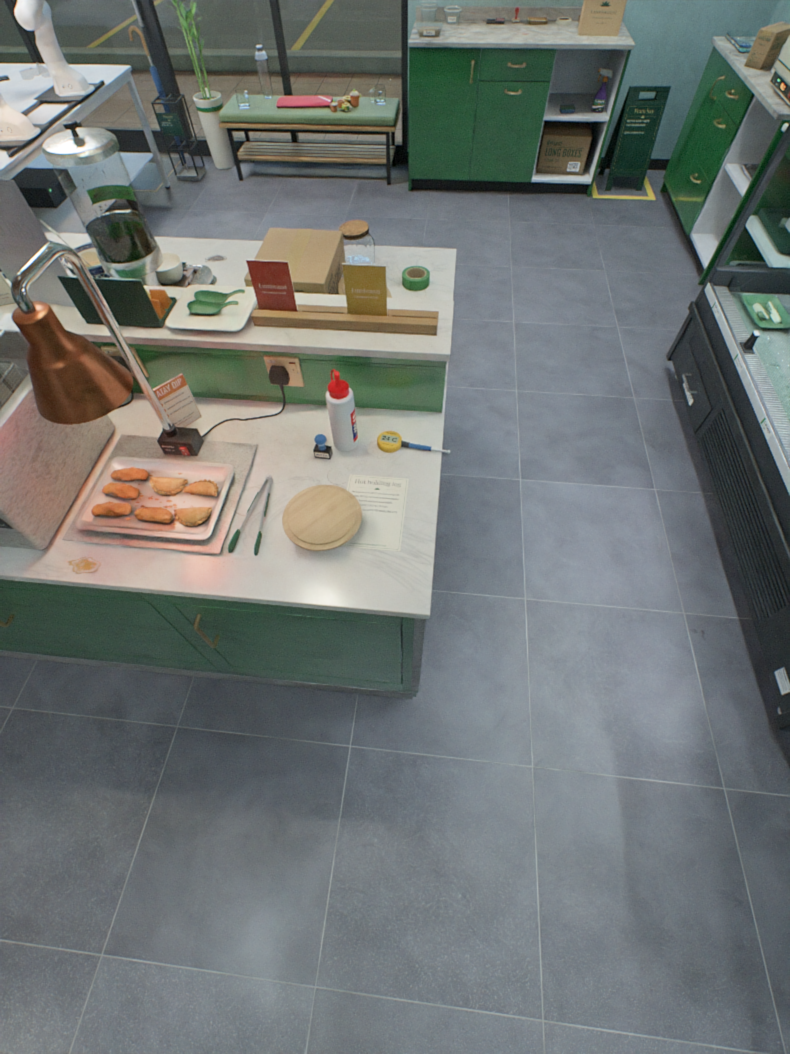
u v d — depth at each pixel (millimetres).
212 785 1583
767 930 1365
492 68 3184
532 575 1981
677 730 1653
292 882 1440
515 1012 1281
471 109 3369
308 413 1346
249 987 1316
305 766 1609
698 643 1817
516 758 1613
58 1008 1299
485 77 3224
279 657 1410
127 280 1136
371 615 1082
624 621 1868
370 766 1606
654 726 1661
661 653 1798
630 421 2444
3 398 1105
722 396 2019
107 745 1653
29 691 1756
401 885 1432
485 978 1319
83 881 1449
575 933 1367
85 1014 1291
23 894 1434
